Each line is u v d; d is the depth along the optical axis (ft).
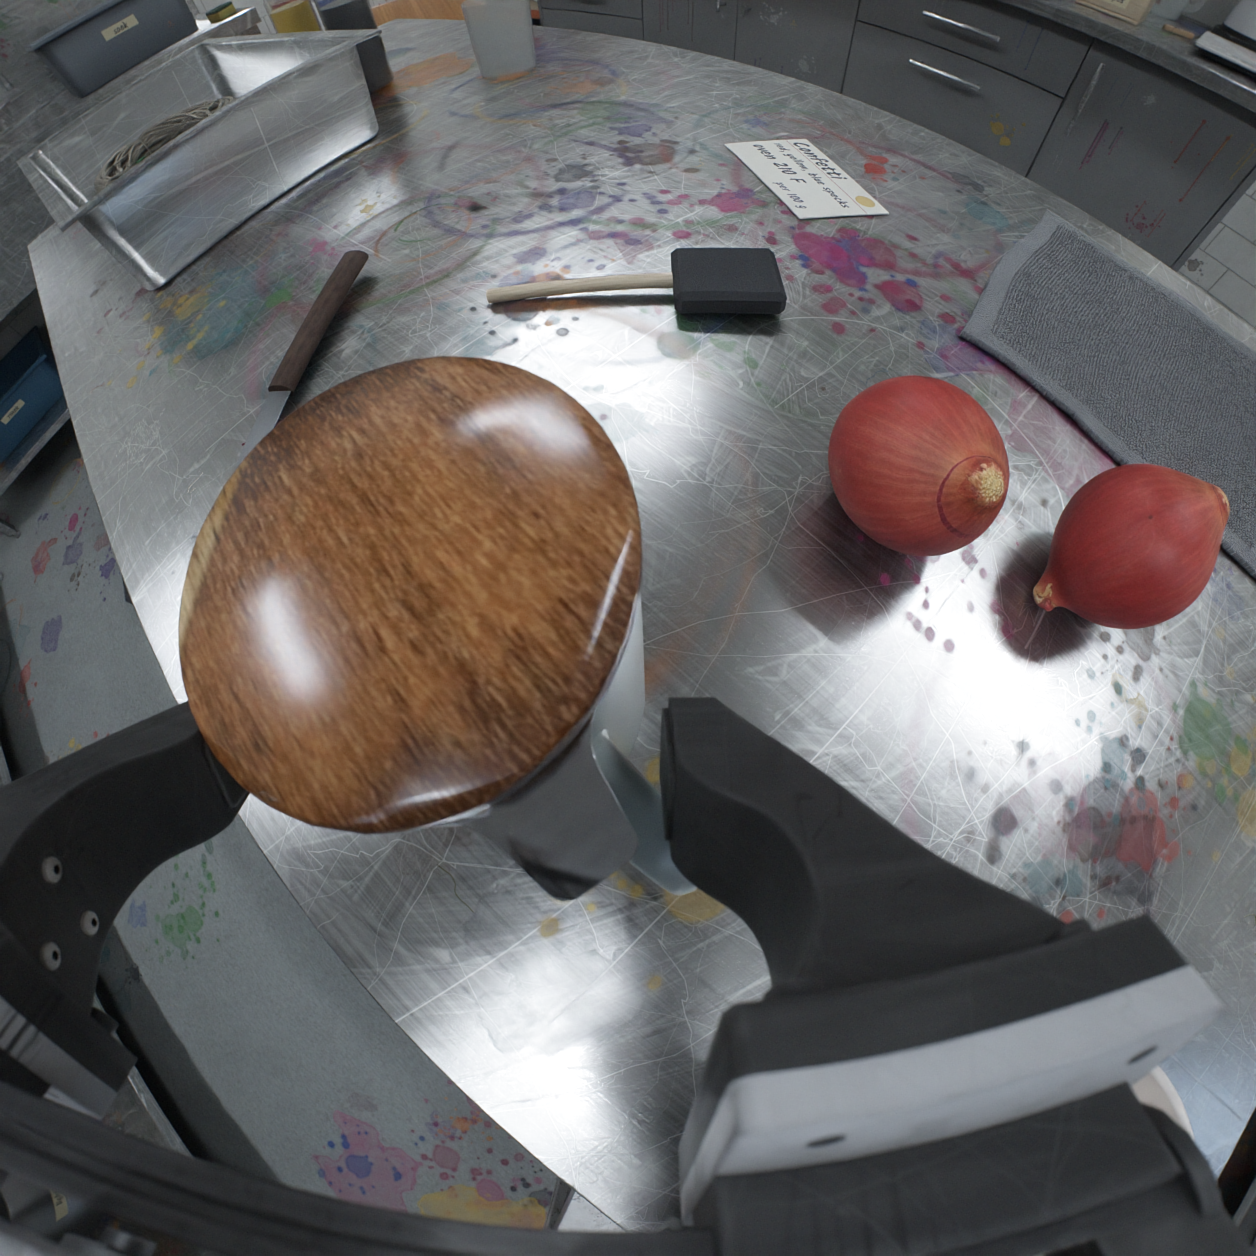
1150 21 2.074
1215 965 0.484
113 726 3.852
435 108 1.398
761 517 0.770
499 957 0.602
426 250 1.053
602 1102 0.530
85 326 1.191
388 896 0.633
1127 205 2.736
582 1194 0.483
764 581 0.738
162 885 3.370
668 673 0.707
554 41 1.602
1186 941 0.504
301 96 1.070
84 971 0.178
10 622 4.370
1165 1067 0.449
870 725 0.665
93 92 2.926
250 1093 2.805
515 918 0.618
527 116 1.294
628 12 4.198
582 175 1.122
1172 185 2.392
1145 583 0.511
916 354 0.863
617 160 1.142
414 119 1.378
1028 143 2.959
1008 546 0.731
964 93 2.997
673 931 0.602
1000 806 0.612
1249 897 0.506
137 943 3.202
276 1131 2.704
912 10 2.714
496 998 0.584
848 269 0.945
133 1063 0.170
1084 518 0.579
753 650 0.709
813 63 3.622
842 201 1.031
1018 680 0.664
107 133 1.460
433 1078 2.875
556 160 1.162
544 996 0.583
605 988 0.583
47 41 2.395
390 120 1.402
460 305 0.968
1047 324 0.865
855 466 0.605
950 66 2.893
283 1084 2.840
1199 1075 0.435
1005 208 1.045
